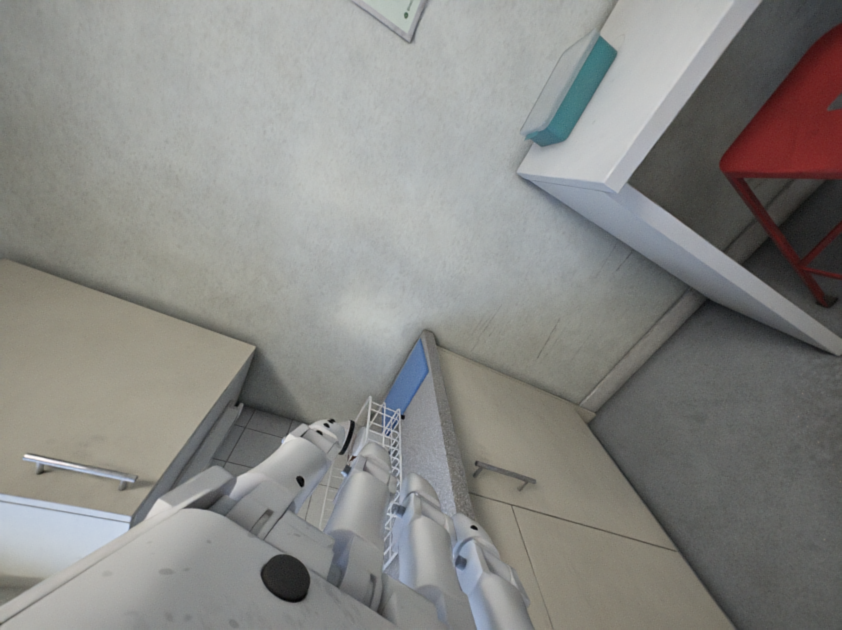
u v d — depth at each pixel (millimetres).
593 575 652
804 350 914
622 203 613
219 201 916
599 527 787
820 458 812
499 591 74
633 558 755
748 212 1068
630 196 608
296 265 1020
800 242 1020
